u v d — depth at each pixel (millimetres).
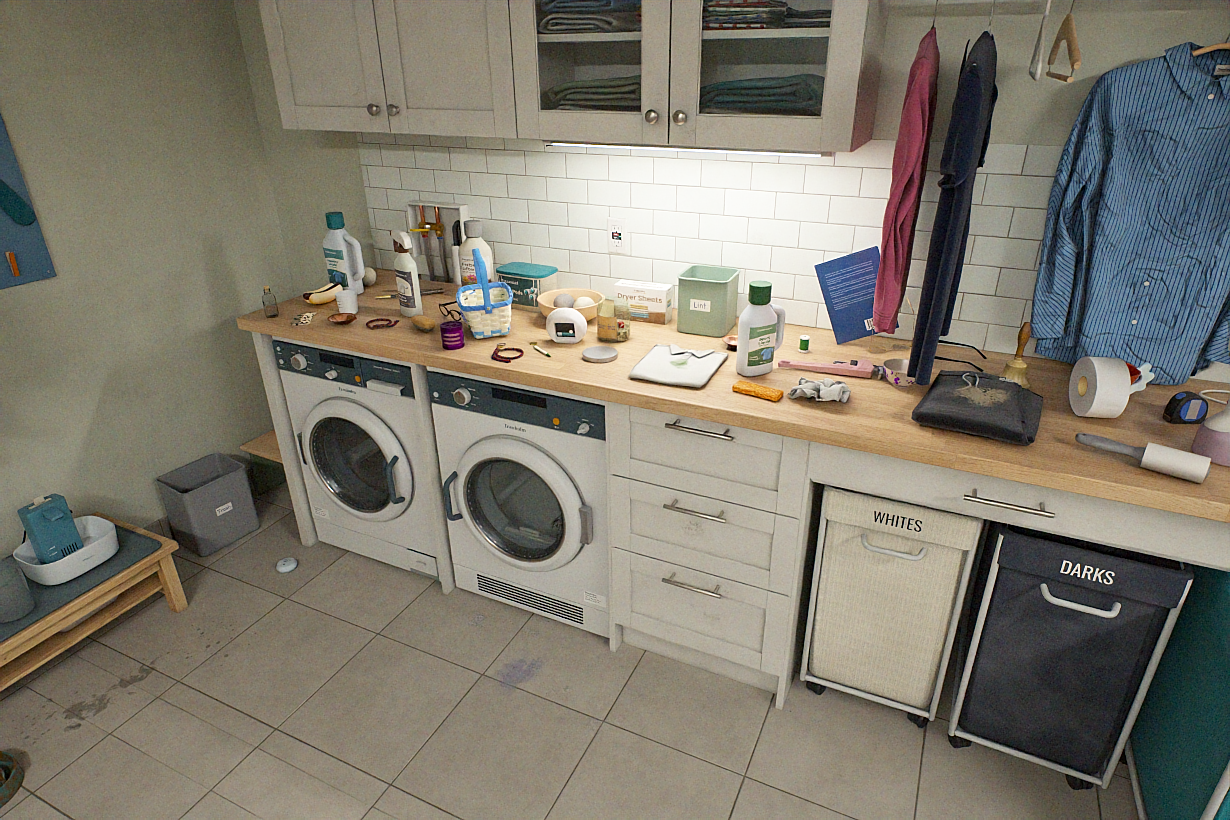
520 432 2117
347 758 1938
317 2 2150
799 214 2101
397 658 2258
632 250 2374
